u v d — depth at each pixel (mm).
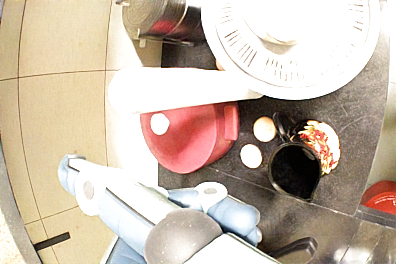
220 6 299
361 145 319
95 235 519
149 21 350
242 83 298
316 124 317
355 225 336
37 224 379
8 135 309
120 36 461
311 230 398
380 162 909
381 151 900
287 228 432
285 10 213
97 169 56
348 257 346
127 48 485
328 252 375
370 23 264
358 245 331
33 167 364
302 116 381
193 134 405
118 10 434
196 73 255
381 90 280
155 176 660
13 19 257
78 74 408
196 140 406
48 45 336
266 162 442
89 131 461
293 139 318
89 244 506
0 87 277
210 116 388
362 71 296
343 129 337
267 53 273
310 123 322
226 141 429
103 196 53
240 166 481
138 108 196
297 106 384
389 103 835
